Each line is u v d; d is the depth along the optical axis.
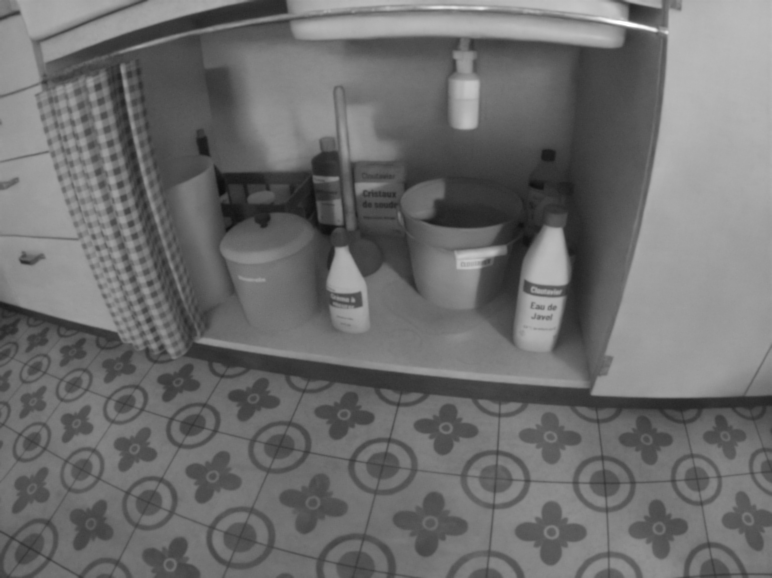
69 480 0.678
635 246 0.573
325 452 0.786
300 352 0.842
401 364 0.808
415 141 1.149
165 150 1.026
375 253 1.055
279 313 0.860
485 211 1.013
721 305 0.588
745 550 0.511
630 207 0.595
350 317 0.857
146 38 0.863
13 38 0.547
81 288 0.868
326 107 1.140
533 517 0.654
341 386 0.923
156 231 0.771
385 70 1.059
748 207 0.495
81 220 0.698
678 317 0.617
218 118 1.210
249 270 0.797
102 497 0.661
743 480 0.621
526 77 1.001
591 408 0.835
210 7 0.513
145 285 0.733
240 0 0.504
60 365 0.958
